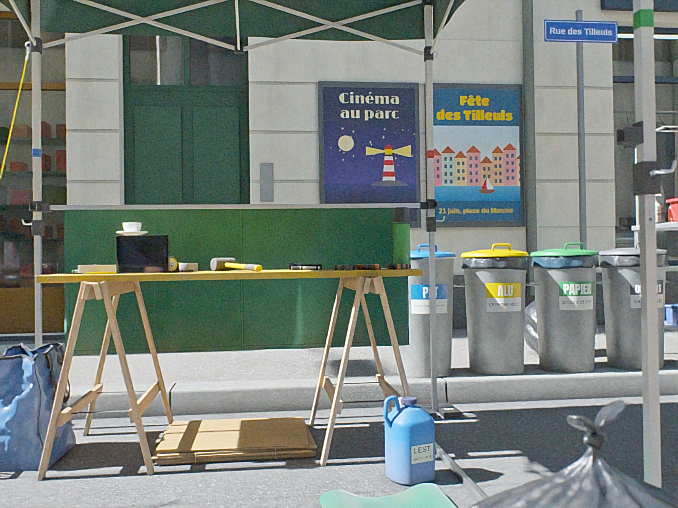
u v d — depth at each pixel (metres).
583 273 3.785
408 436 2.312
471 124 6.260
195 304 3.255
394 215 2.864
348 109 6.127
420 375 3.696
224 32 3.326
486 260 3.737
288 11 3.322
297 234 3.316
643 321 1.492
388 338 3.357
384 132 6.163
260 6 3.346
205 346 3.256
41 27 3.224
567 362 3.796
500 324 3.735
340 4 3.397
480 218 6.258
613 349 3.943
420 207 3.379
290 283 3.313
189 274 2.582
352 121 6.129
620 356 3.902
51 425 2.436
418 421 2.329
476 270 3.785
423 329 3.686
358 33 3.362
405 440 2.313
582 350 3.794
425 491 2.153
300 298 3.309
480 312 3.777
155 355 3.087
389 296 3.363
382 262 3.365
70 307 3.186
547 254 3.823
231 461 2.630
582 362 3.796
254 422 3.037
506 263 3.714
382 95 6.165
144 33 3.285
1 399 2.545
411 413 2.346
